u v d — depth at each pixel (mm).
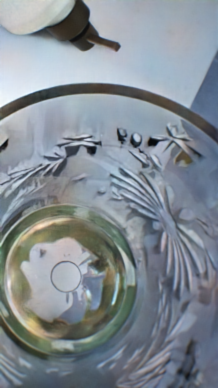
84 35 338
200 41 390
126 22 372
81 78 361
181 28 385
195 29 389
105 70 366
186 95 386
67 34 329
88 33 339
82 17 325
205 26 391
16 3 295
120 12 370
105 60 366
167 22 382
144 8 376
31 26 301
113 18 369
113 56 368
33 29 303
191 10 388
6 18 306
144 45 376
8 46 346
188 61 386
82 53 361
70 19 321
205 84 1492
